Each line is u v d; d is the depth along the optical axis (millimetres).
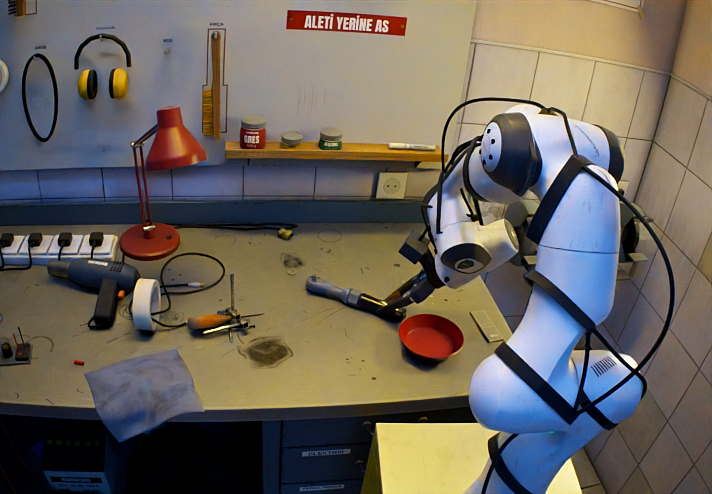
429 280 1274
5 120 1350
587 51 1563
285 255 1562
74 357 1150
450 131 1605
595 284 673
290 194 1667
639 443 1797
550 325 691
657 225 1767
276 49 1401
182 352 1214
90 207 1558
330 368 1226
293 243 1615
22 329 1192
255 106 1474
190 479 1746
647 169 1812
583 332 682
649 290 1809
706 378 1496
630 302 1916
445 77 1514
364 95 1508
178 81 1399
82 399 1057
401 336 1278
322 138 1500
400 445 1054
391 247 1647
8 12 1198
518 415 686
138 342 1220
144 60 1352
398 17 1404
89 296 1326
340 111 1521
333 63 1446
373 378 1213
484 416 703
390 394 1178
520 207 1604
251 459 1857
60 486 1543
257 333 1294
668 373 1682
